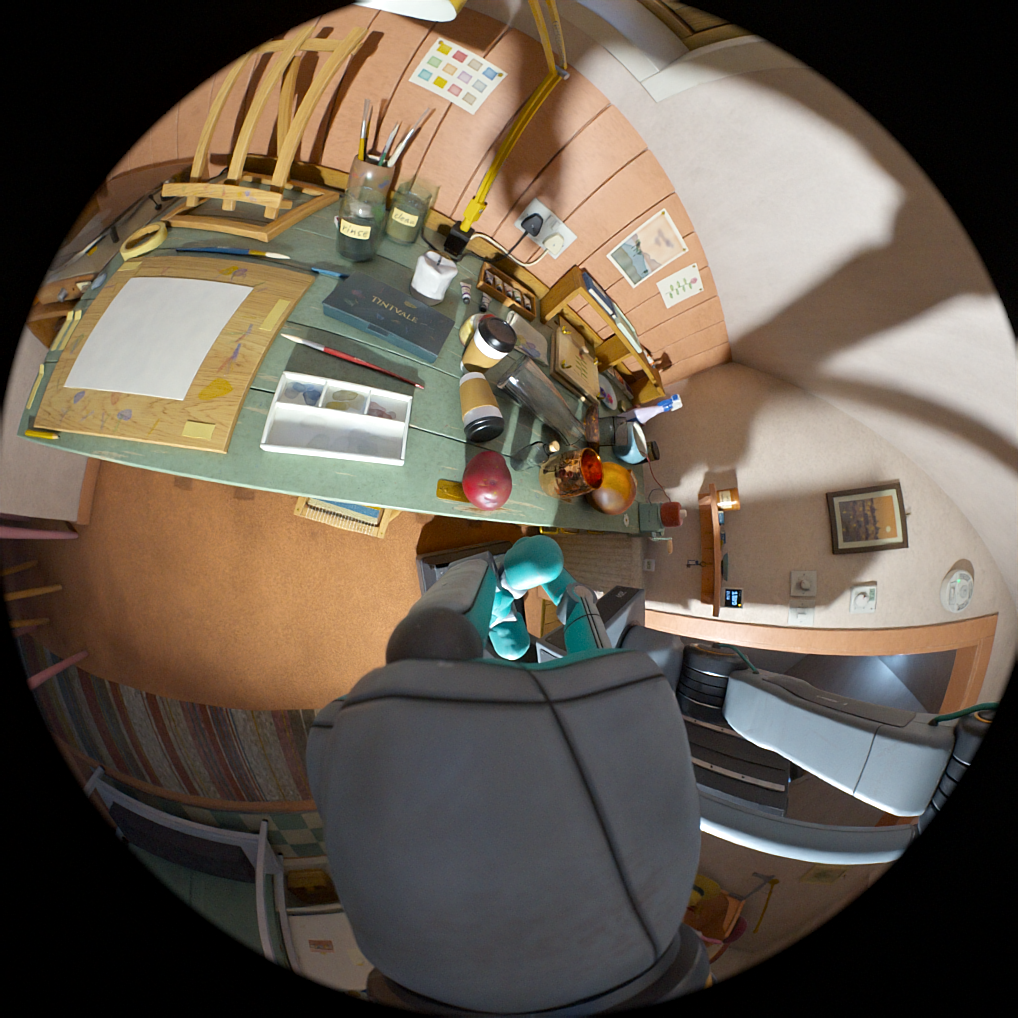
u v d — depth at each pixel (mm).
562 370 474
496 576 82
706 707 194
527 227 323
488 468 280
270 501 591
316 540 696
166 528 283
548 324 540
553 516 439
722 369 660
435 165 175
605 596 449
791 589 408
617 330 505
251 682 399
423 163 165
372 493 241
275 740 364
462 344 345
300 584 629
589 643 72
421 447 287
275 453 170
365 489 236
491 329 259
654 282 431
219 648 353
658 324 578
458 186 231
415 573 943
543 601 1417
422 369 296
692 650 263
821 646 275
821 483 371
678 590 740
